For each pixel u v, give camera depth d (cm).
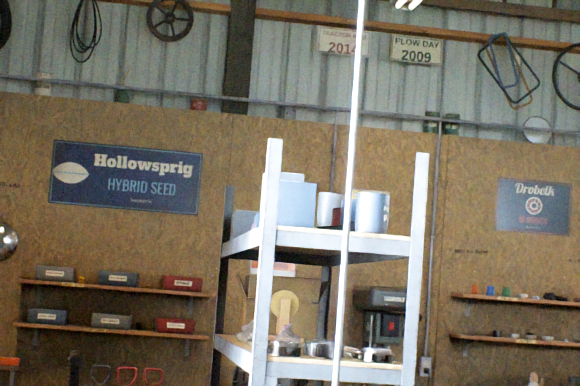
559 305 645.2
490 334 637.9
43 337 602.2
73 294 606.3
